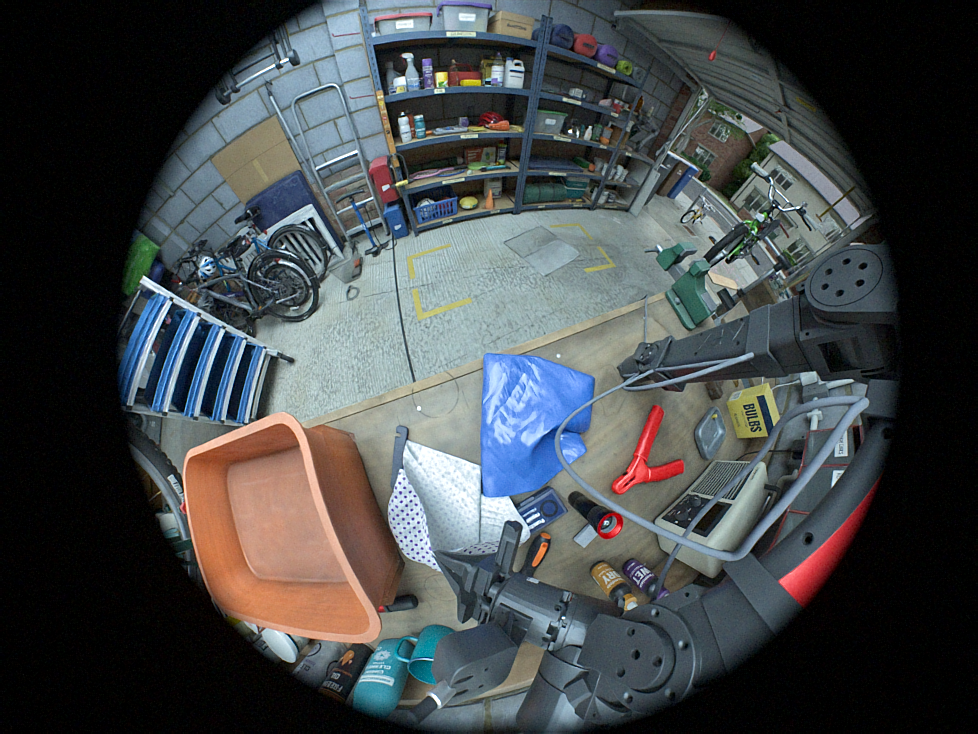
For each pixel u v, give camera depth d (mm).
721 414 355
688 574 147
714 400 369
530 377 323
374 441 280
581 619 62
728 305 833
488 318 1402
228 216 539
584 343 388
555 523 258
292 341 1158
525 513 243
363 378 1152
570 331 394
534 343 377
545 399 300
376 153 983
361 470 244
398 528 209
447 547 210
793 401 280
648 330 420
